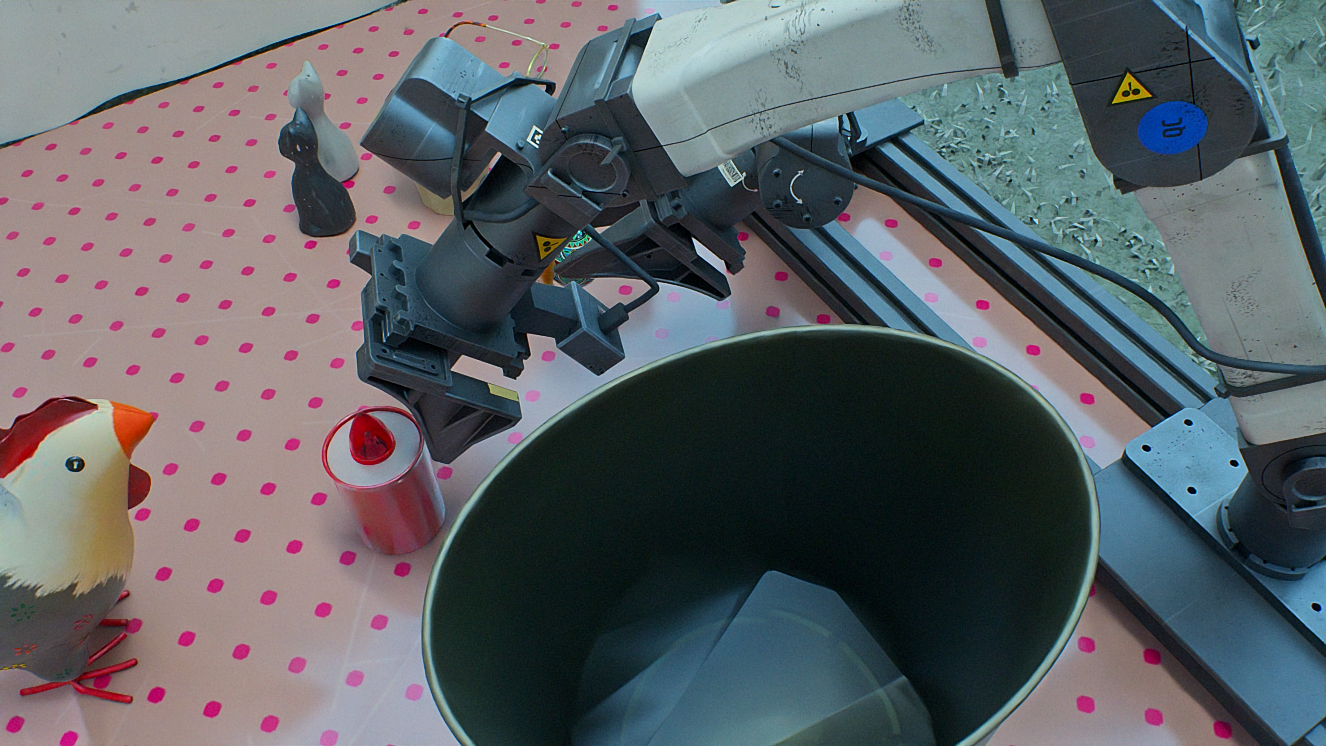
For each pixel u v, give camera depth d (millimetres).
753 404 519
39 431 591
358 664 718
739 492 564
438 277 610
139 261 975
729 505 570
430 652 398
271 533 785
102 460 602
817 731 588
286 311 927
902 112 990
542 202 548
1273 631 654
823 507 574
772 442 540
